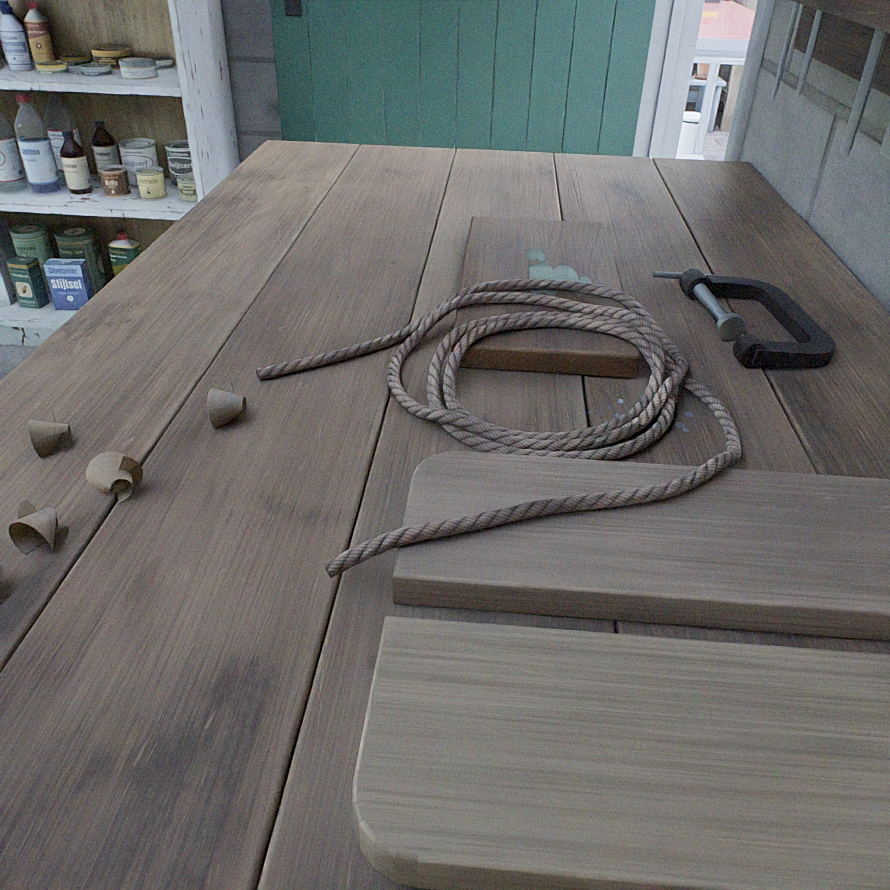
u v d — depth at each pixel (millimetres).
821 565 392
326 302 686
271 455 494
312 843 290
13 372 572
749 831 277
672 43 1997
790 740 308
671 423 536
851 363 614
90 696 341
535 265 712
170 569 407
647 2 1923
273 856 286
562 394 564
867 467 498
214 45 2123
